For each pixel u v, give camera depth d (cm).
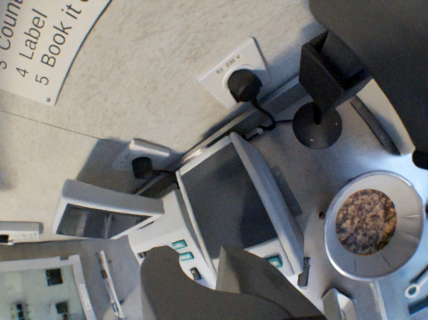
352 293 15.8
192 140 30.4
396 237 11.0
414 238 8.5
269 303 5.1
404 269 11.3
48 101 10.6
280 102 26.3
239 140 19.7
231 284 9.8
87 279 63.1
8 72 5.9
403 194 10.9
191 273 27.9
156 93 17.8
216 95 20.8
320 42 8.7
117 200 20.1
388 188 12.6
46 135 13.8
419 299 8.0
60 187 23.7
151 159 28.0
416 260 10.6
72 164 20.6
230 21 13.1
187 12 11.0
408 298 9.2
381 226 12.7
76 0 5.8
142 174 25.2
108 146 21.7
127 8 8.6
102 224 22.4
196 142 31.6
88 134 17.8
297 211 24.3
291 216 22.8
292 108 28.4
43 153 15.5
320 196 23.1
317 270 20.3
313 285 19.8
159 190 40.8
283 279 6.9
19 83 7.3
